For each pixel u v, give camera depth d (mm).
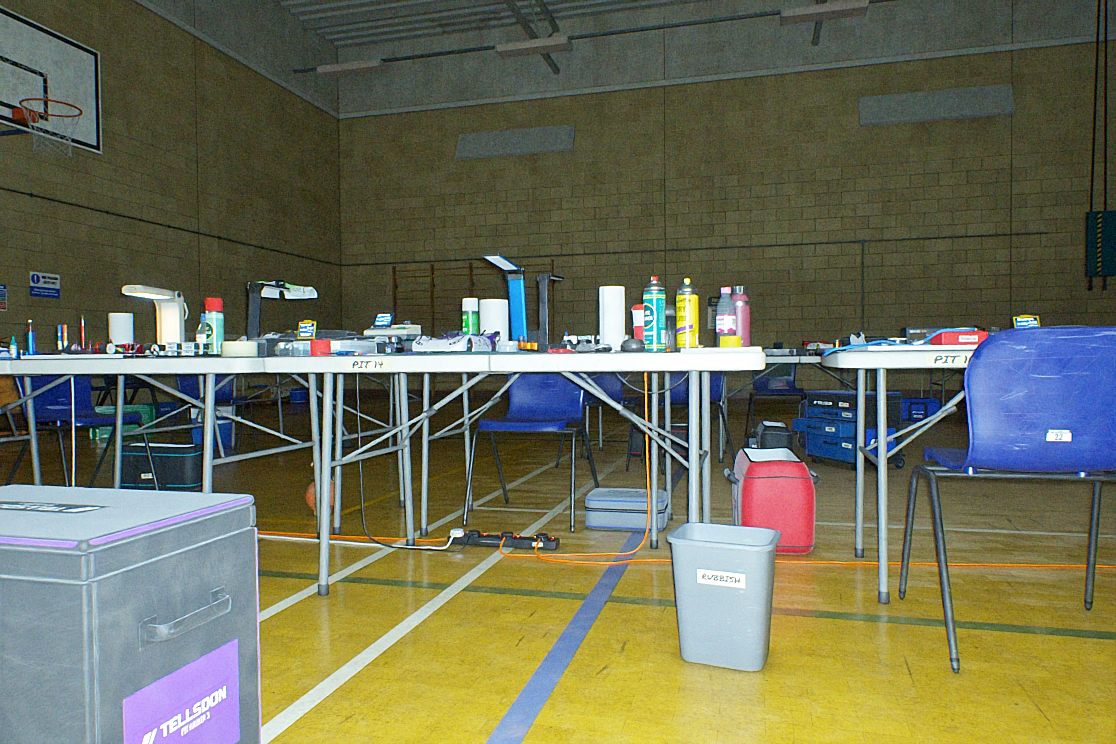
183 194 11481
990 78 12635
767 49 13540
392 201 15512
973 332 2163
